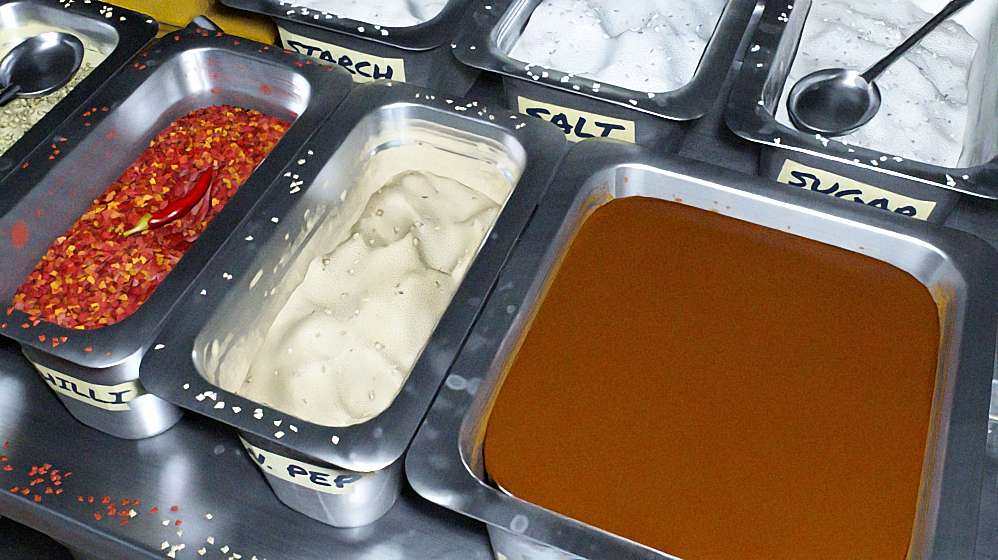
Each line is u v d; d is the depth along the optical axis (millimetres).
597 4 506
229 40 483
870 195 415
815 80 441
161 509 429
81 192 440
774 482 338
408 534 421
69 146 433
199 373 355
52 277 417
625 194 433
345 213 446
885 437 349
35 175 421
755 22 608
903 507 332
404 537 420
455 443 334
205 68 485
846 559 320
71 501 432
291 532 422
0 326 368
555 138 435
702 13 494
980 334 363
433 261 441
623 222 418
